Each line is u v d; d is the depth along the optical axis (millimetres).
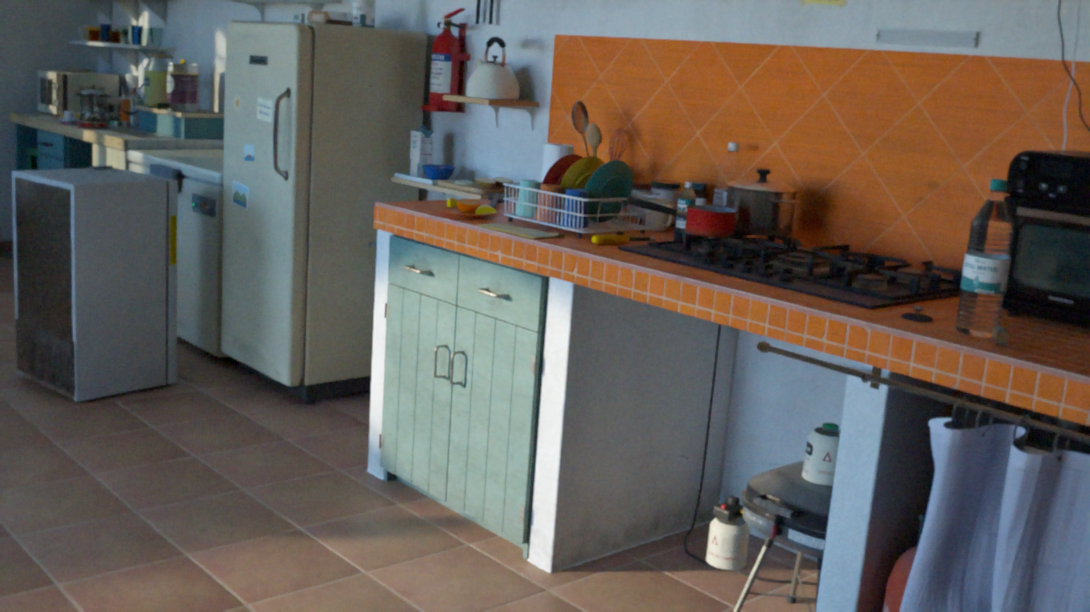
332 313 4556
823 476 2827
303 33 4222
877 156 3154
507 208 3801
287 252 4399
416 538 3408
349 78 4389
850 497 2465
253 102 4504
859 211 3213
